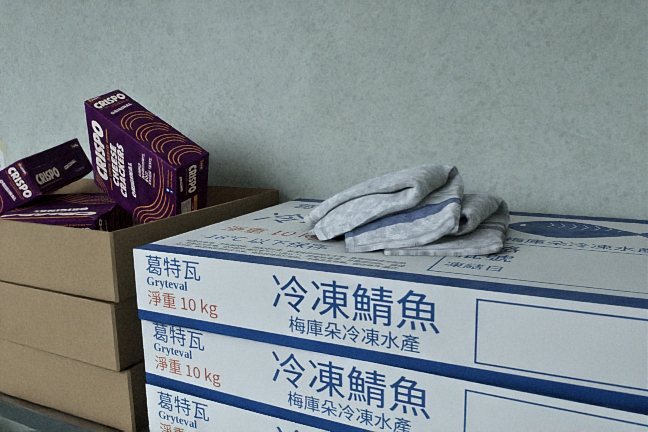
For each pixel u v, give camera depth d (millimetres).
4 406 860
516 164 860
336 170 992
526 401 511
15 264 810
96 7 1170
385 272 576
